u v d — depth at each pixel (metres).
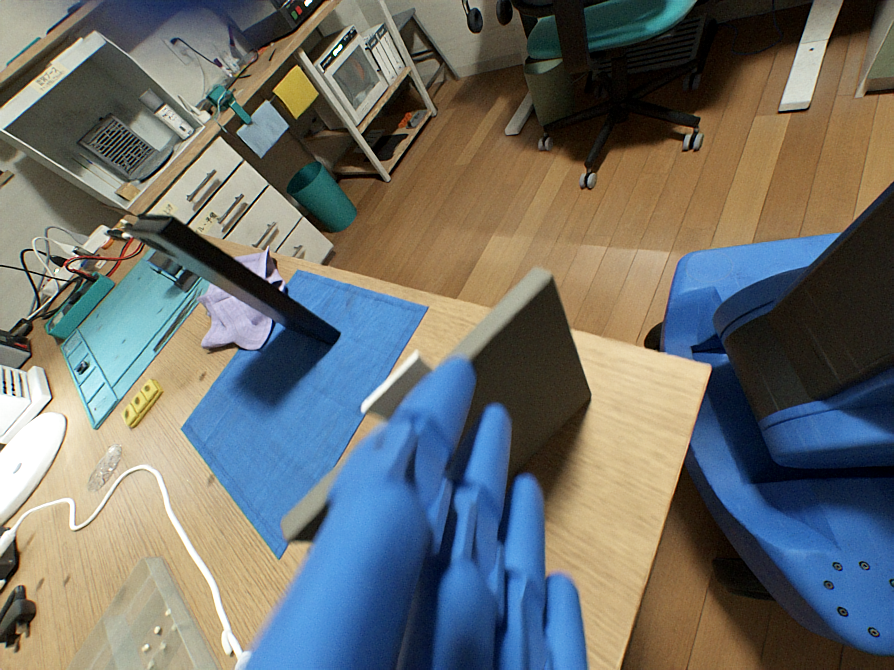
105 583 0.324
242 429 0.345
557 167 1.423
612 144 1.351
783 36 1.245
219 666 0.238
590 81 1.579
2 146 1.266
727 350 0.461
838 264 0.307
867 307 0.285
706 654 0.628
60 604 0.337
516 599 0.064
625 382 0.214
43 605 0.347
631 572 0.170
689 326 0.595
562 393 0.184
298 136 2.008
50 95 1.212
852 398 0.315
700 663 0.626
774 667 0.589
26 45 1.252
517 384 0.147
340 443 0.284
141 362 0.512
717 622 0.641
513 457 0.194
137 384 0.490
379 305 0.346
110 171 1.371
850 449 0.328
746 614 0.631
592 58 1.017
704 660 0.626
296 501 0.275
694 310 0.584
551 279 0.119
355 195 2.060
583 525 0.188
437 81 2.331
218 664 0.239
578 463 0.203
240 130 1.327
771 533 0.413
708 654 0.627
